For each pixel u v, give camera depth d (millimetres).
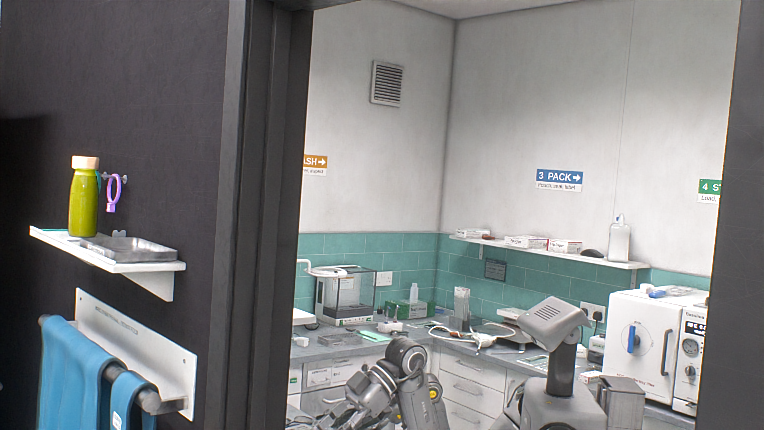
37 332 2223
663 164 3296
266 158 1247
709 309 592
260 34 1225
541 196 3828
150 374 1517
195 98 1378
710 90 3132
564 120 3721
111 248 1505
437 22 4230
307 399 3110
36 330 2232
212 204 1316
